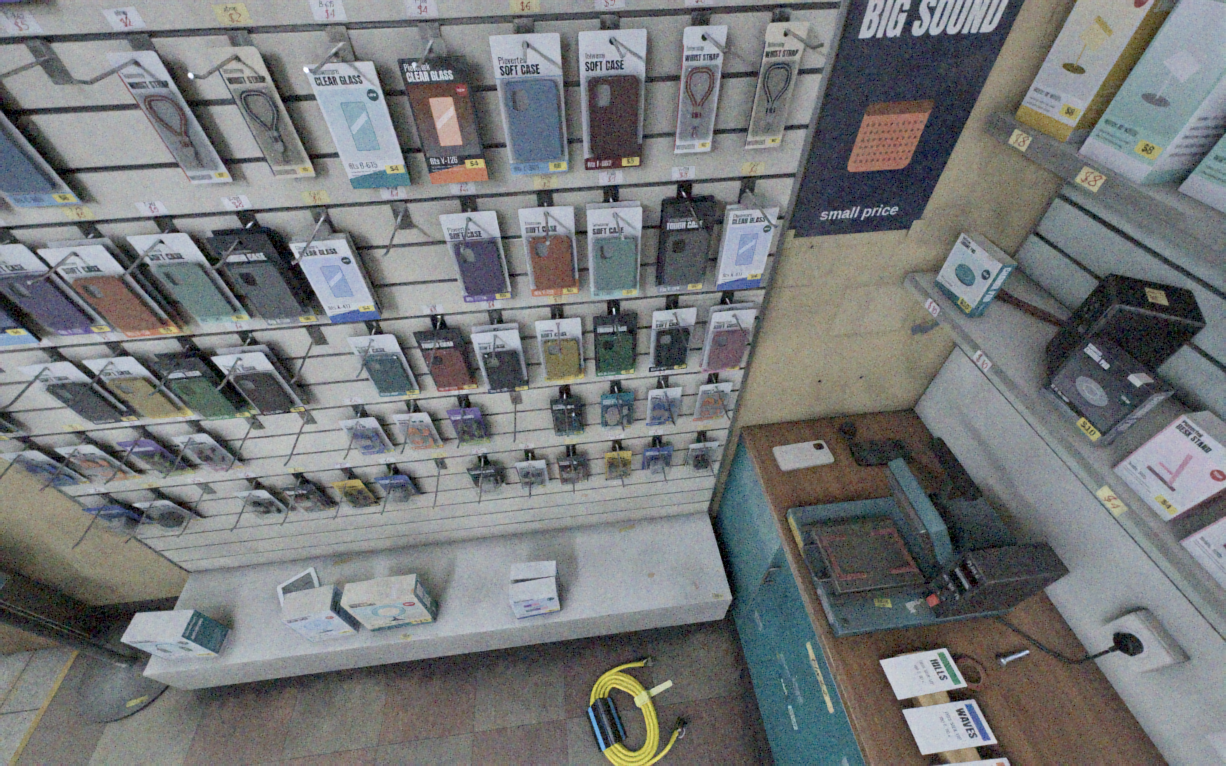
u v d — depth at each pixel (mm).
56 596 1697
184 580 1755
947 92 841
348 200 838
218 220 836
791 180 907
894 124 870
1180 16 607
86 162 750
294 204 832
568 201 885
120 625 1852
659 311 1050
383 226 878
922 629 1079
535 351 1137
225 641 1525
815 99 809
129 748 1590
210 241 805
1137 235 877
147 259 839
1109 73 697
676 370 1239
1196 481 645
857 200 970
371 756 1567
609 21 698
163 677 1504
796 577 1179
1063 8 773
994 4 754
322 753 1574
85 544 1520
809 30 737
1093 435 770
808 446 1408
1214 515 691
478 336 1013
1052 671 1020
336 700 1674
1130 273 893
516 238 929
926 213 1016
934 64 806
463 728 1614
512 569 1514
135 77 656
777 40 713
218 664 1489
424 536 1691
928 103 850
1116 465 738
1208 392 799
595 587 1631
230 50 646
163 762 1564
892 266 1106
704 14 705
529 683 1701
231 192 806
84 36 653
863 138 881
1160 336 749
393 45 690
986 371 923
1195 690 861
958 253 1000
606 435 1400
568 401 1226
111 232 830
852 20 747
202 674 1525
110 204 797
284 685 1707
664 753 1549
